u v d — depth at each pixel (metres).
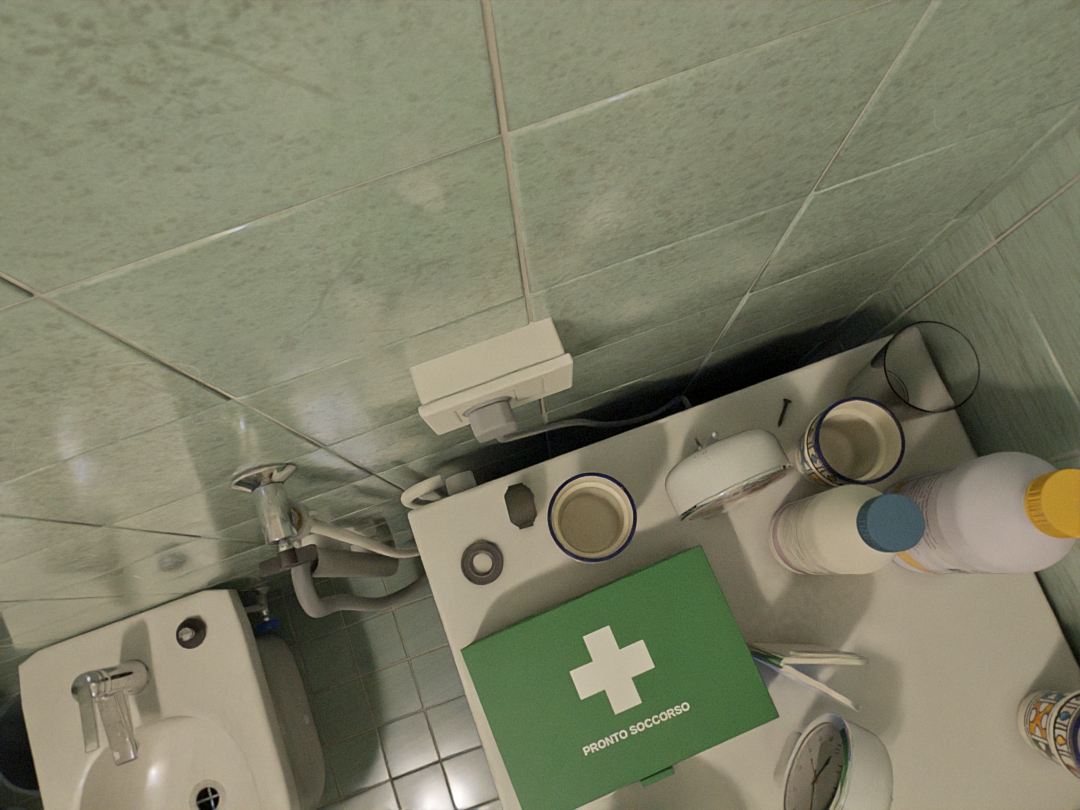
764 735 0.832
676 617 0.781
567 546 0.795
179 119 0.268
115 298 0.362
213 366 0.473
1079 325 0.688
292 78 0.269
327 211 0.355
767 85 0.387
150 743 1.375
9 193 0.273
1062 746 0.734
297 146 0.304
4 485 0.538
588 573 0.870
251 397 0.545
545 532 0.880
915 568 0.829
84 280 0.343
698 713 0.763
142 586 1.095
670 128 0.394
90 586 0.968
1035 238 0.703
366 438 0.760
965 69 0.450
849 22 0.359
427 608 1.697
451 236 0.421
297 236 0.366
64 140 0.259
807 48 0.368
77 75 0.236
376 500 1.103
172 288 0.371
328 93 0.282
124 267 0.344
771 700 0.763
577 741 0.761
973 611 0.850
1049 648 0.840
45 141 0.256
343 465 0.833
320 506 1.001
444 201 0.384
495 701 0.770
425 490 0.964
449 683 1.665
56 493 0.592
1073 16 0.434
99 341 0.394
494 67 0.304
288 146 0.302
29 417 0.449
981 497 0.666
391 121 0.310
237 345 0.456
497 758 0.835
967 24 0.400
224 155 0.294
